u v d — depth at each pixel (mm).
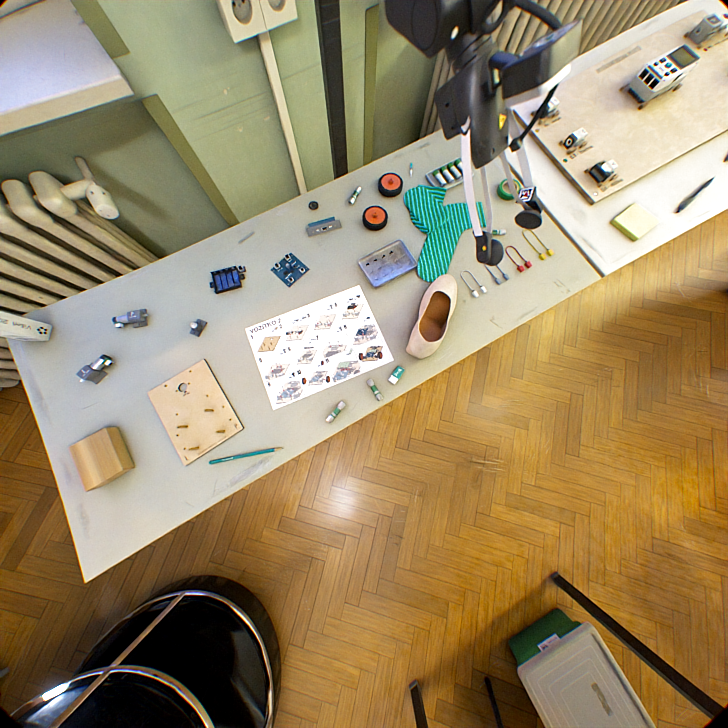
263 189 931
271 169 884
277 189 958
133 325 644
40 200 698
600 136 765
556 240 709
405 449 1277
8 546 1185
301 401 612
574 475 1260
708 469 1276
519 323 658
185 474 576
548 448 1284
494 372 1362
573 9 995
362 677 1093
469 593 1154
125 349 634
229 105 693
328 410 608
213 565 1167
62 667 1100
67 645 1114
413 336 535
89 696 698
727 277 1484
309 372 626
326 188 738
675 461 1280
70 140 724
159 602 1014
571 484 1251
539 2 913
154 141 797
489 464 1266
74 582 1156
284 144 837
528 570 1175
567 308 1441
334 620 1129
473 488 1242
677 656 1127
